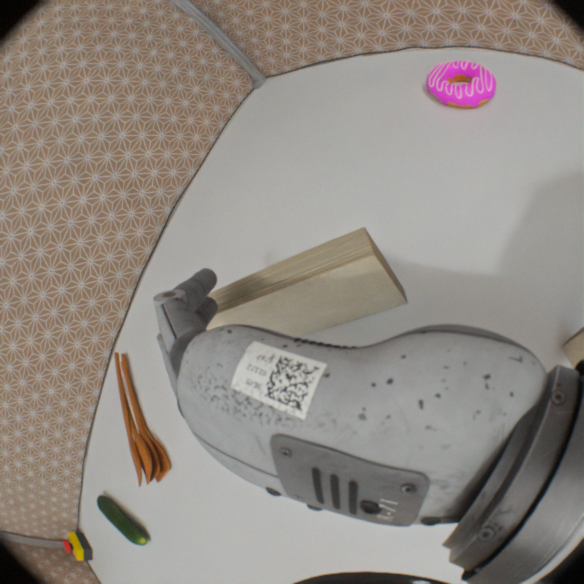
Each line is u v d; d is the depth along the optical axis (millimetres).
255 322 253
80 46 281
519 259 211
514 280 210
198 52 481
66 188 386
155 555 300
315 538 216
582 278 169
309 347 76
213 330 89
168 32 407
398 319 260
